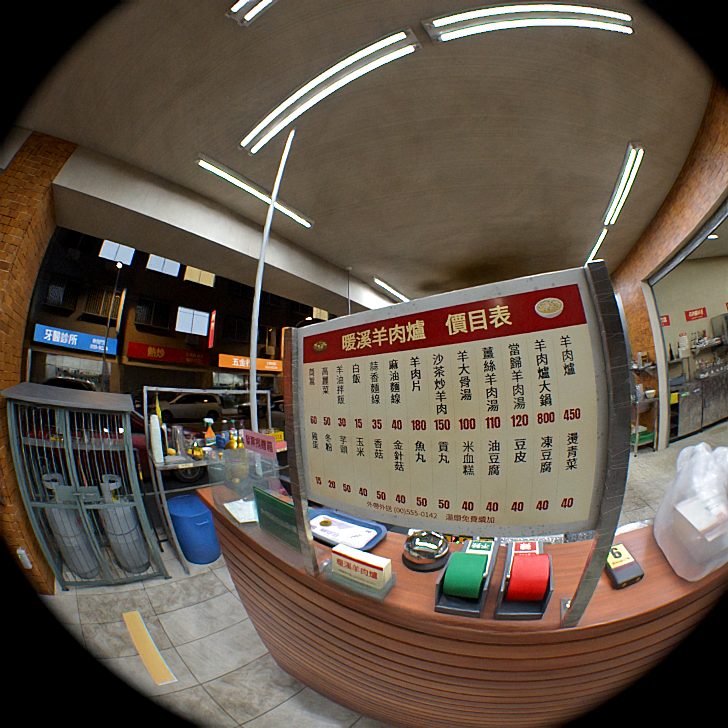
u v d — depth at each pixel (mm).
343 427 272
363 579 233
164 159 940
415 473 220
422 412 228
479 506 182
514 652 97
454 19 373
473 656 122
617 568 112
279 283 2507
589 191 1432
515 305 197
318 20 401
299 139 1172
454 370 218
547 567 145
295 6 291
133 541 612
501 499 174
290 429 301
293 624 289
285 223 2044
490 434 192
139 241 1244
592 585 87
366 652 195
